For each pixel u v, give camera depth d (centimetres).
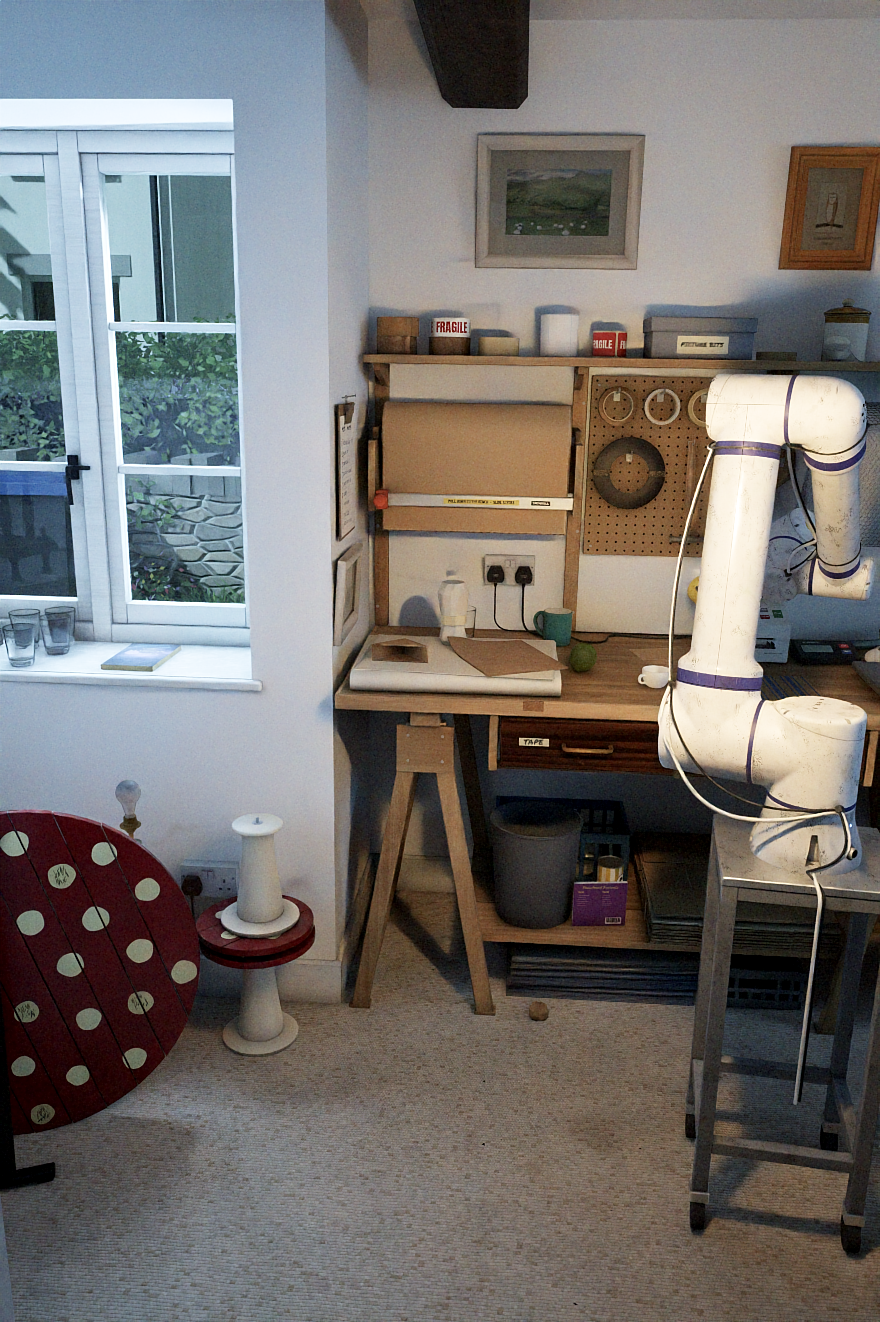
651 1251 203.9
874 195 277.8
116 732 267.1
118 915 227.9
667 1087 250.8
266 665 259.4
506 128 282.6
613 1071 256.2
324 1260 200.6
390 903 304.0
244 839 250.9
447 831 264.4
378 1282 196.0
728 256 287.2
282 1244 204.1
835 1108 225.7
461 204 288.5
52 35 225.1
